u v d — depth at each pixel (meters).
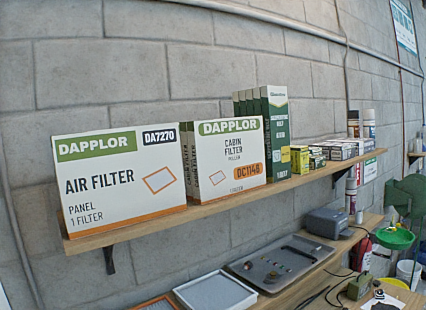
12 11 0.554
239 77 1.004
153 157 0.566
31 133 0.627
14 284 0.609
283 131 0.795
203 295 0.824
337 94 1.427
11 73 0.579
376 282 1.313
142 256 0.832
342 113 1.468
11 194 0.608
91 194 0.496
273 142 0.773
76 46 0.669
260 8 1.046
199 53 0.896
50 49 0.630
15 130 0.602
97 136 0.495
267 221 1.155
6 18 0.549
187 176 0.681
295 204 1.263
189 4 0.856
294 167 0.880
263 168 0.757
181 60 0.859
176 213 0.600
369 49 1.691
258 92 0.776
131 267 0.816
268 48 1.086
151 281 0.859
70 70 0.669
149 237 0.842
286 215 1.229
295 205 1.263
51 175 0.664
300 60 1.216
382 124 1.863
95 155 0.496
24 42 0.590
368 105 1.687
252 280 0.881
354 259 1.660
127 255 0.806
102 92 0.726
